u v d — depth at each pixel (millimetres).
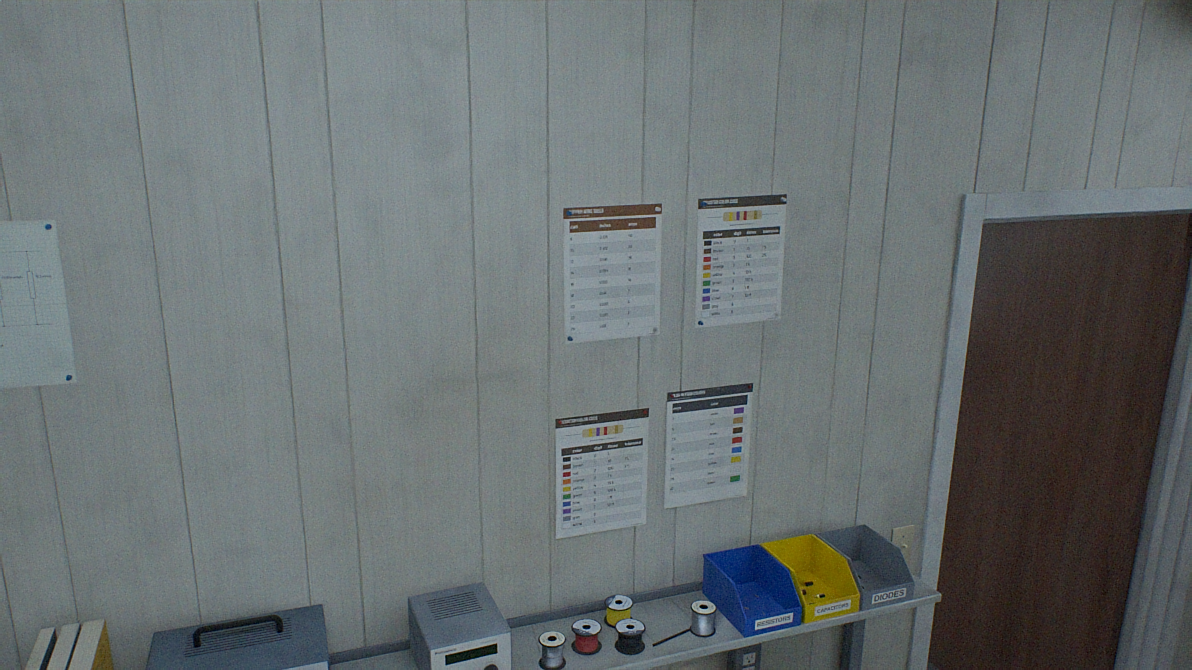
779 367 1998
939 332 2138
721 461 2003
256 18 1454
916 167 1992
